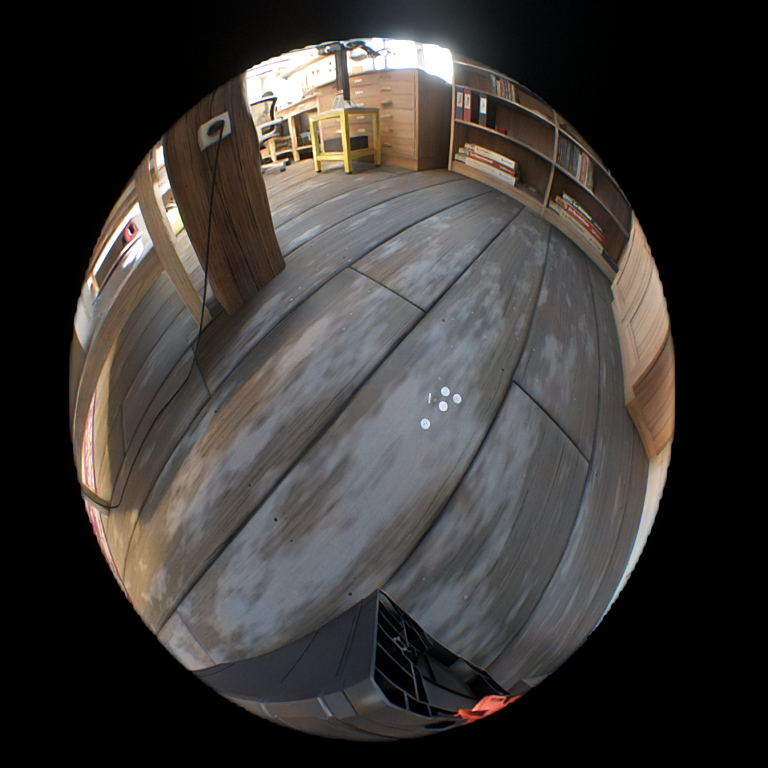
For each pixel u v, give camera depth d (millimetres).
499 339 434
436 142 957
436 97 601
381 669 86
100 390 468
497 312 470
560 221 812
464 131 918
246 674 83
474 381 393
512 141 681
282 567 269
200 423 375
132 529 231
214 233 332
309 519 306
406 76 430
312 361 423
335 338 444
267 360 431
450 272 530
